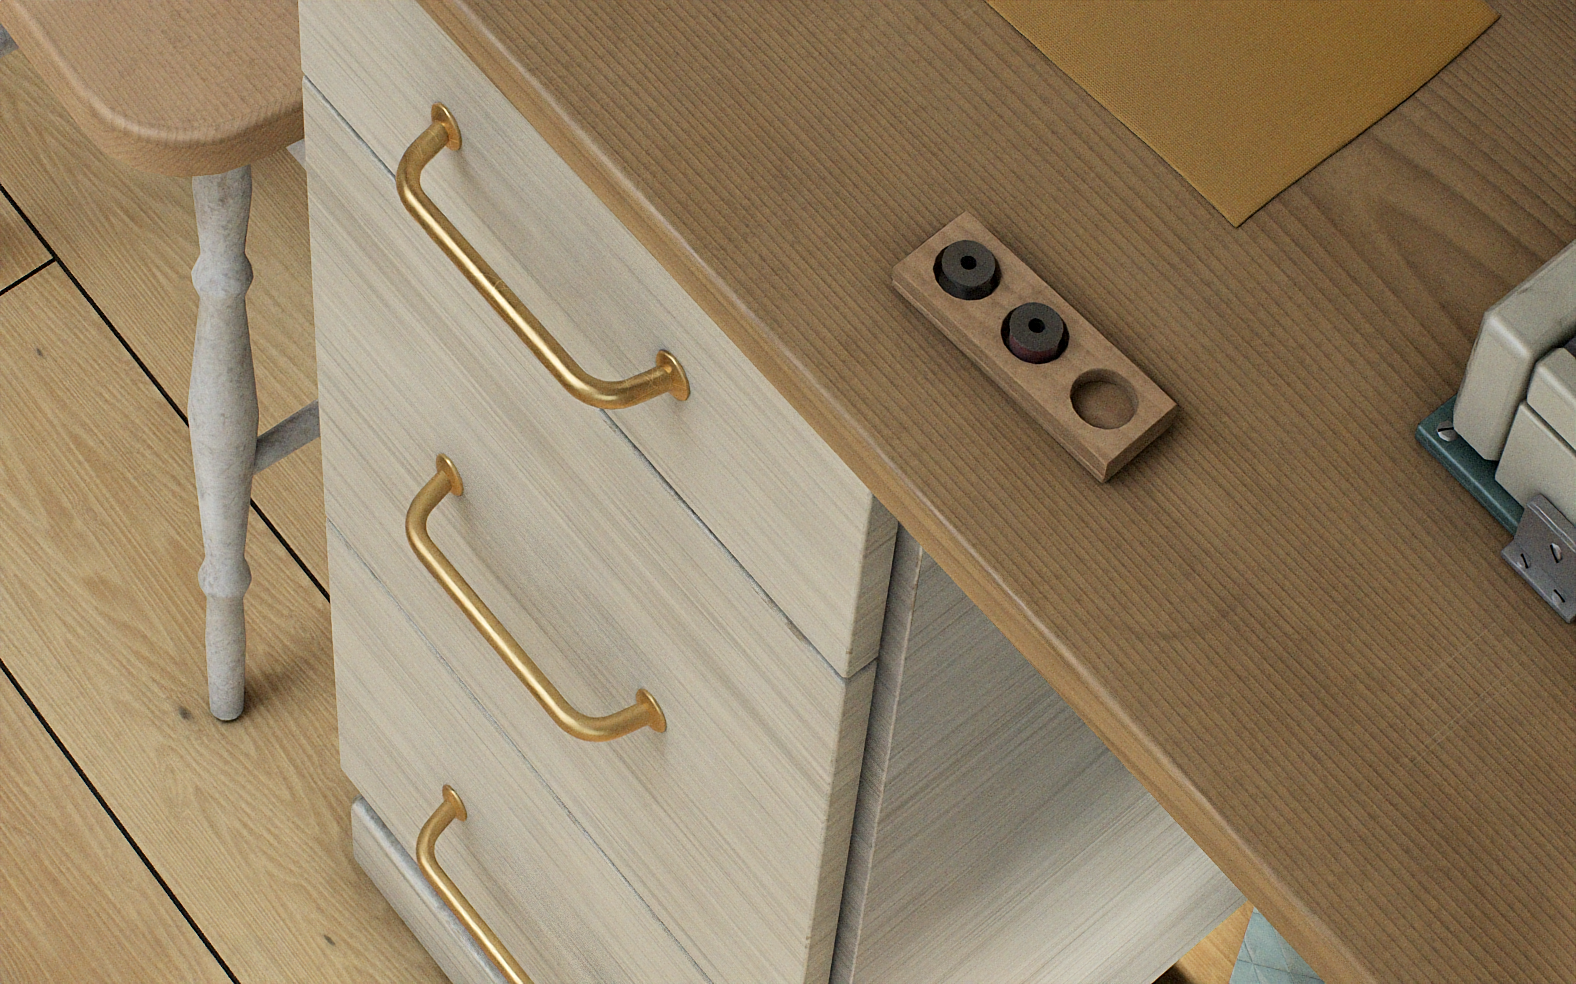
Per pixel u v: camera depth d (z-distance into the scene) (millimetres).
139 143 1708
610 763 1624
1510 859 1166
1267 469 1250
